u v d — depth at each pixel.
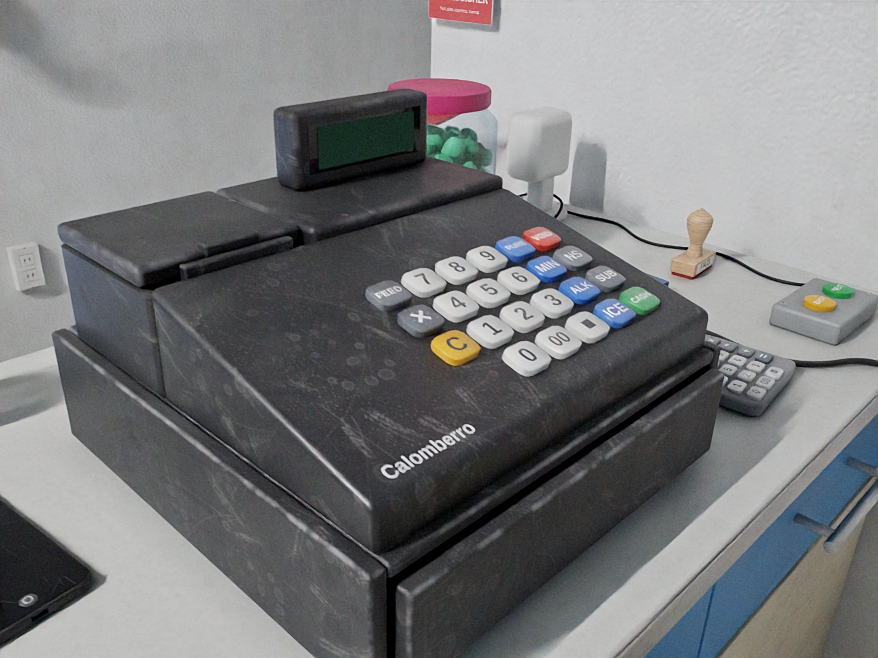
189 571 0.508
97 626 0.467
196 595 0.490
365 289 0.515
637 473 0.525
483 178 0.665
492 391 0.458
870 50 0.889
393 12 2.813
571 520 0.477
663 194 1.118
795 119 0.966
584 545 0.502
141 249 0.504
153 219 0.555
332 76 2.716
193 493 0.490
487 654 0.455
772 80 0.971
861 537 1.066
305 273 0.517
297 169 0.610
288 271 0.515
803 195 0.986
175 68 2.317
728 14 0.984
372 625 0.387
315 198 0.606
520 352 0.485
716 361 0.594
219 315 0.465
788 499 0.616
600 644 0.463
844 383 0.741
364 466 0.393
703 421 0.580
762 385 0.698
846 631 1.122
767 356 0.746
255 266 0.512
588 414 0.493
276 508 0.419
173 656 0.449
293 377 0.435
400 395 0.440
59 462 0.606
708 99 1.033
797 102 0.959
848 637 1.123
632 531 0.551
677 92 1.060
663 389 0.542
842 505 0.887
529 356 0.483
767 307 0.889
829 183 0.961
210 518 0.483
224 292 0.484
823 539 0.873
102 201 2.289
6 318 2.204
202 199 0.598
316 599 0.417
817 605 0.973
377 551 0.386
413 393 0.444
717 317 0.862
